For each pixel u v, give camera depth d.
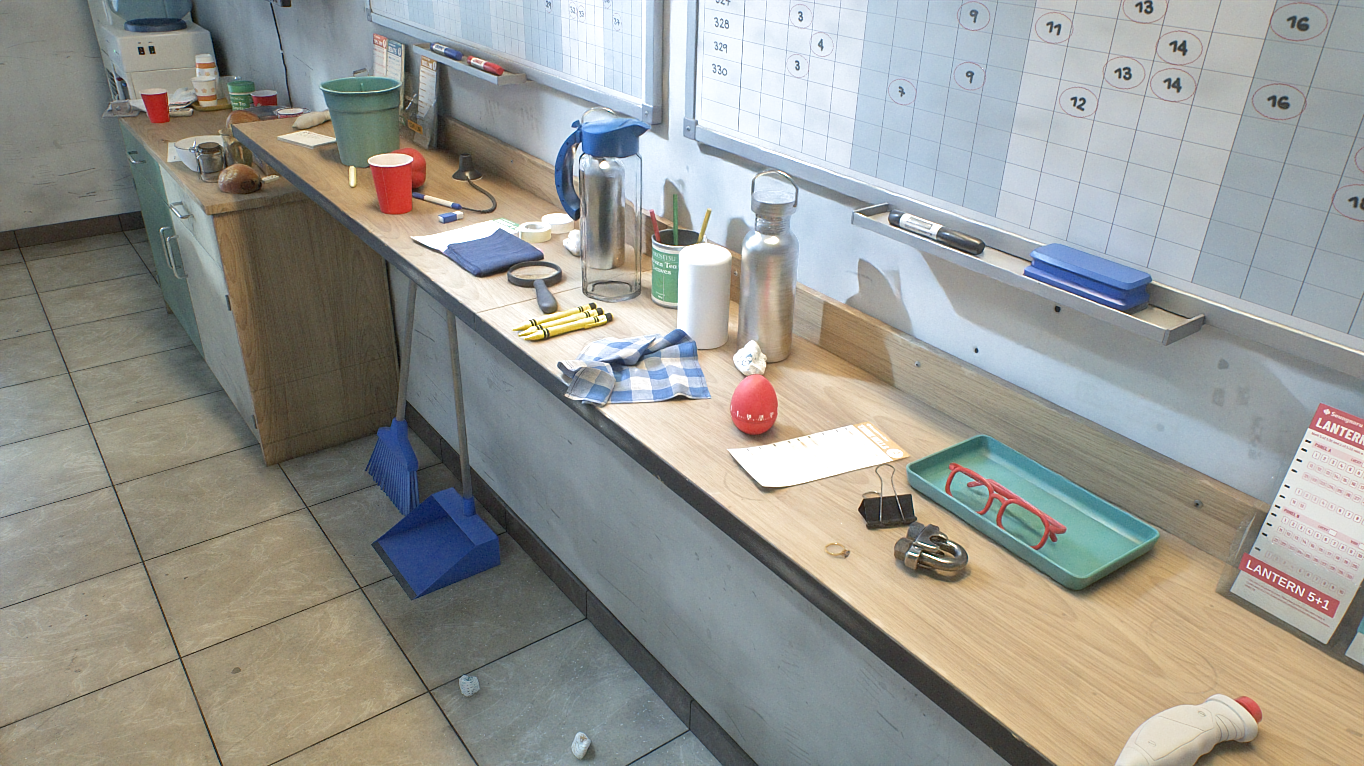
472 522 2.435
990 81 1.002
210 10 3.660
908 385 1.209
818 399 1.197
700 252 1.266
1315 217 0.792
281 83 3.160
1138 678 0.798
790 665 1.629
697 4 1.343
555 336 1.338
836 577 0.900
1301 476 0.840
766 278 1.223
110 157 4.308
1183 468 0.949
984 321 1.110
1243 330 0.859
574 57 1.641
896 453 1.089
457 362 2.256
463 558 2.345
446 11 1.993
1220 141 0.836
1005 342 1.094
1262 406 0.883
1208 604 0.880
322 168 2.016
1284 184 0.804
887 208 1.155
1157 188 0.890
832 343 1.302
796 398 1.198
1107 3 0.883
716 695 1.868
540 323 1.357
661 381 1.226
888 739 1.465
